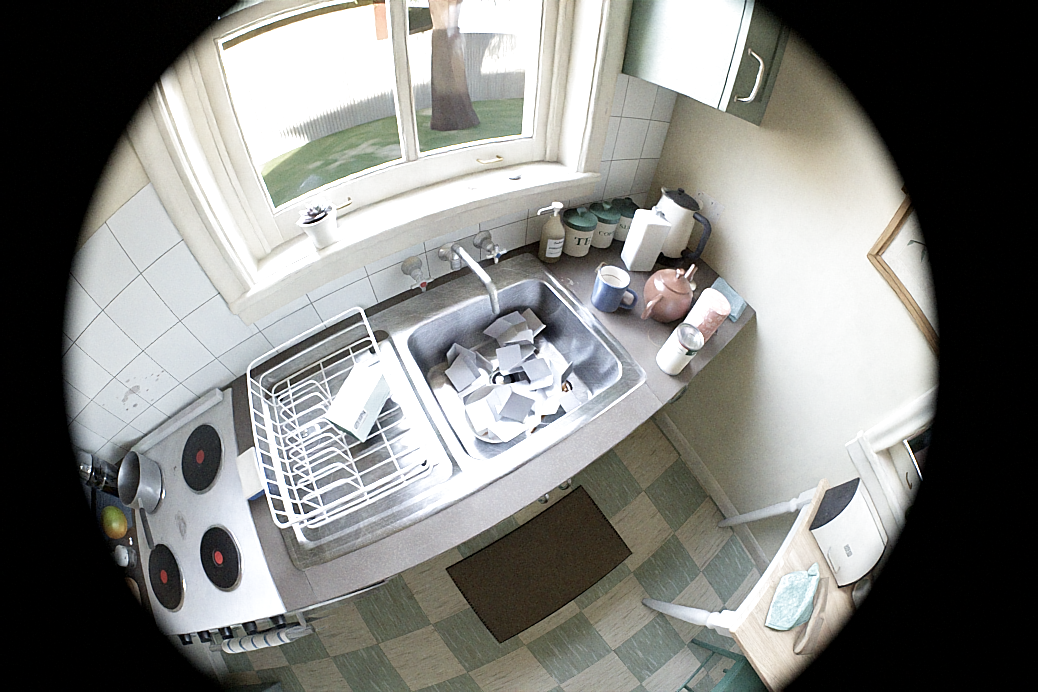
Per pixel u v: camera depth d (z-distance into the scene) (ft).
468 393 2.437
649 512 4.197
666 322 2.433
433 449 1.852
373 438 1.867
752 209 2.164
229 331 1.710
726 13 0.694
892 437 1.170
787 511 2.487
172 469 1.468
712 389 3.688
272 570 1.267
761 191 1.967
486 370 2.795
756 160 1.831
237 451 1.693
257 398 1.934
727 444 3.692
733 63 0.956
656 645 2.864
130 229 0.720
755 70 1.018
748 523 3.539
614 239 3.090
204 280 1.329
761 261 2.342
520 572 3.711
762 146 1.686
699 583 3.396
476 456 2.370
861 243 1.203
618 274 2.406
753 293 2.595
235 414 1.845
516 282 2.631
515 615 3.327
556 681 2.658
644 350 2.290
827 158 1.153
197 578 1.043
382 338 2.288
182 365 1.540
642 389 2.100
